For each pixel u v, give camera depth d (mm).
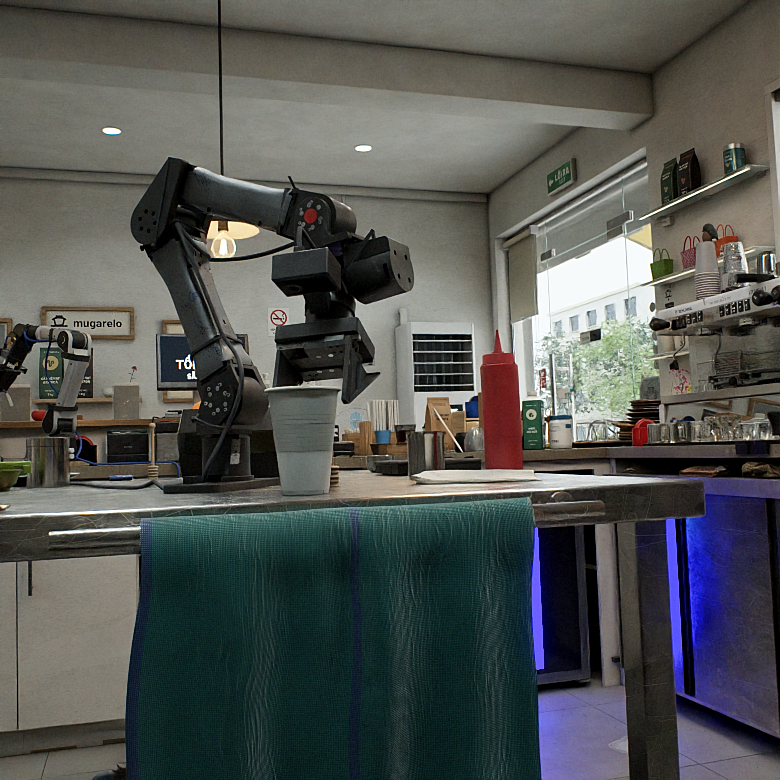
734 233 3765
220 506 763
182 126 4843
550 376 5511
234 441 1067
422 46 3973
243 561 694
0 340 5336
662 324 3255
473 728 741
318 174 5774
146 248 1135
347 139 5139
